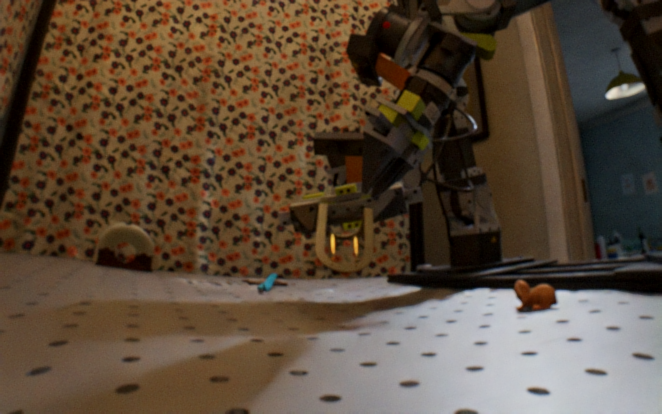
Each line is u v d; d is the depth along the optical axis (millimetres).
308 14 1333
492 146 1864
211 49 1139
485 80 2023
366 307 504
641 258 545
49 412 166
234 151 1046
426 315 424
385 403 177
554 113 1621
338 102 1244
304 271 967
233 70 1156
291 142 1121
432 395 185
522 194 1628
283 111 1162
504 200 1703
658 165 4990
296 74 1221
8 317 297
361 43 533
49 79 907
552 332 286
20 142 804
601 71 4391
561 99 1681
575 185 1491
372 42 532
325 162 1130
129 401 172
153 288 530
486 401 175
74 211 791
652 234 4740
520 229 1574
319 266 976
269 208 1021
